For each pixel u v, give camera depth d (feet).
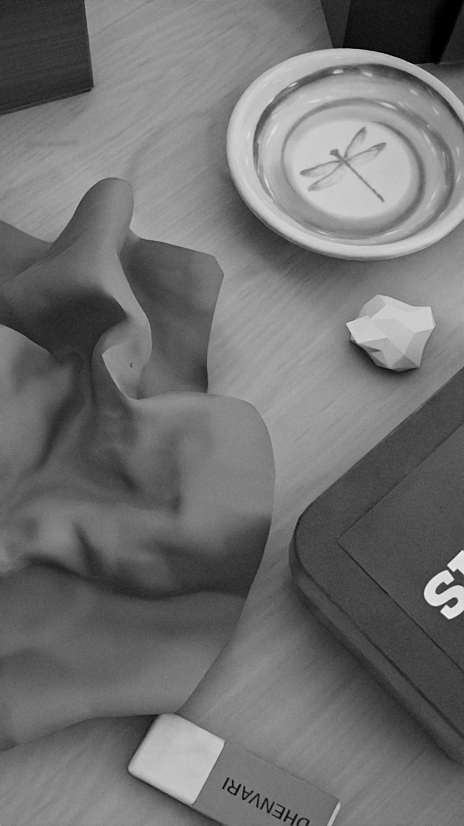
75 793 1.028
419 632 0.941
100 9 1.443
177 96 1.381
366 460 1.007
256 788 0.996
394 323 1.177
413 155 1.311
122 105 1.374
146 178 1.326
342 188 1.291
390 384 1.215
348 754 1.047
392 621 0.945
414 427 1.022
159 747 1.012
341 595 0.954
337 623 0.986
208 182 1.325
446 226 1.214
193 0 1.452
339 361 1.226
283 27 1.434
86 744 1.048
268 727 1.057
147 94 1.382
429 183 1.290
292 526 1.144
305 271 1.274
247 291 1.262
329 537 0.976
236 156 1.249
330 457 1.177
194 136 1.354
